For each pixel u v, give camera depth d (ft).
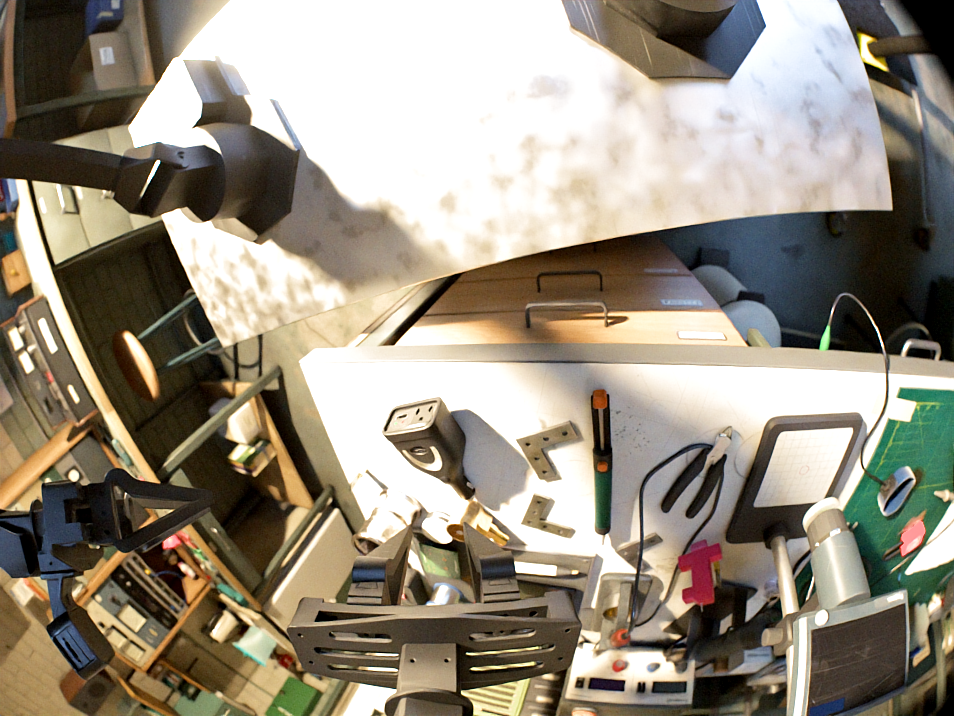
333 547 7.084
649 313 1.340
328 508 7.339
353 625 0.518
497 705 1.472
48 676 2.852
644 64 0.678
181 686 4.953
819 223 1.884
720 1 0.339
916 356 1.512
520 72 0.866
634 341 1.181
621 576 1.334
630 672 1.481
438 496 1.548
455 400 1.243
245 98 1.191
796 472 0.766
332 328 5.007
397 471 1.565
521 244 1.183
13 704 1.974
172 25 3.108
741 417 0.838
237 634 6.255
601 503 1.143
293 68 1.087
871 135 0.339
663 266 1.807
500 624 0.496
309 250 1.530
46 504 0.457
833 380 0.626
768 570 1.026
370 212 1.332
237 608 5.448
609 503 1.142
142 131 1.495
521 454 1.252
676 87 0.690
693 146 0.767
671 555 1.211
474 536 0.783
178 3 2.859
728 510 0.999
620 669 1.497
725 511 1.007
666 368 0.886
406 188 1.229
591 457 1.140
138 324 5.233
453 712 0.391
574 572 1.404
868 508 0.655
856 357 0.599
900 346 1.672
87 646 0.483
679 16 0.449
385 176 1.231
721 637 1.025
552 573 1.436
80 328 3.007
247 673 6.847
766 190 0.709
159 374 4.546
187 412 6.212
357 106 1.111
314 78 1.092
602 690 1.457
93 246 2.952
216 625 5.595
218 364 6.627
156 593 4.450
